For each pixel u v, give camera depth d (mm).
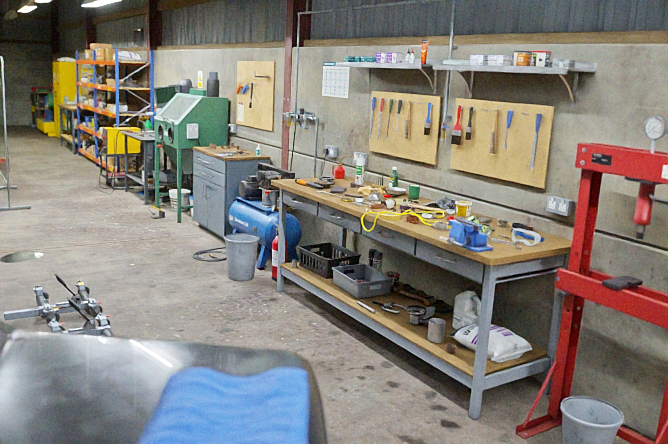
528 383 3841
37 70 17663
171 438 1331
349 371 3893
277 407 1470
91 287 5105
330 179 5035
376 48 4998
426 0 4384
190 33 8973
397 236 3830
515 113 3824
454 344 3758
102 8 13247
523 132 3783
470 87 4167
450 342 3784
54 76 14775
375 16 5345
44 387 1589
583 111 3462
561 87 3571
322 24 6029
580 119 3482
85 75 13979
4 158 7695
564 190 3609
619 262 3344
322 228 5898
